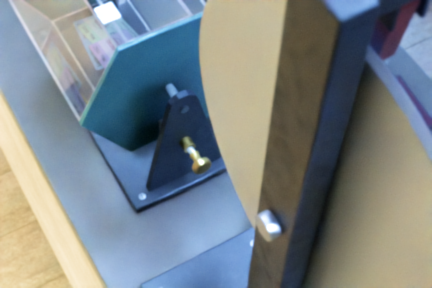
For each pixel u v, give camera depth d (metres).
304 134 0.448
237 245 0.890
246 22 0.548
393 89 0.417
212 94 0.682
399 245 0.484
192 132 0.876
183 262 0.878
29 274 1.845
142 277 0.879
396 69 1.051
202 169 0.861
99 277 0.898
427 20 2.316
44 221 1.596
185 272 0.871
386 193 0.470
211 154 0.938
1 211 1.935
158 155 0.876
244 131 0.649
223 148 0.720
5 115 1.312
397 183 0.453
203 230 0.913
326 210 0.565
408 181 0.440
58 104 1.008
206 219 0.921
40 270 1.851
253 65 0.571
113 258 0.891
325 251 0.601
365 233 0.522
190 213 0.925
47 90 1.020
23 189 1.800
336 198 0.540
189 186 0.937
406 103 0.415
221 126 0.697
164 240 0.905
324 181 0.495
